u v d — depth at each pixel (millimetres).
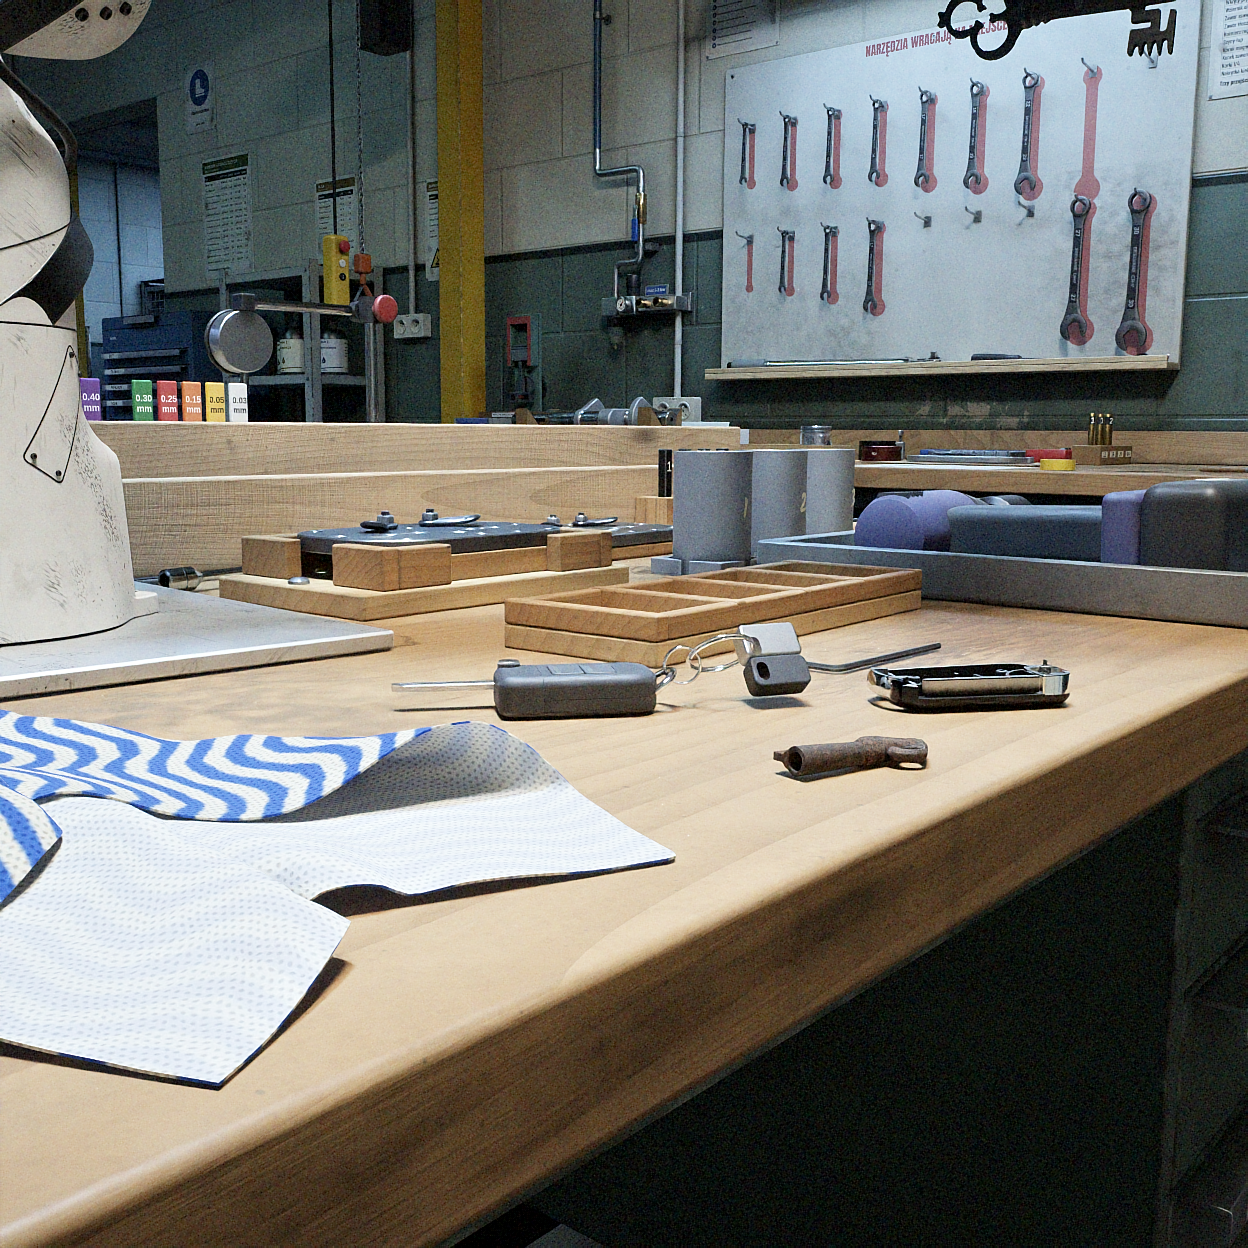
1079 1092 759
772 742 453
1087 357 2881
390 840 334
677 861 327
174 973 248
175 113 5126
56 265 605
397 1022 238
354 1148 218
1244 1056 851
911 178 3177
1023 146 2952
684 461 959
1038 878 550
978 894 397
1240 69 2704
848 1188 869
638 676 491
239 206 4922
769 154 3422
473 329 4036
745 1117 919
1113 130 2864
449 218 3983
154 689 539
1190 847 716
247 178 4873
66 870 287
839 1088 866
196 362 4616
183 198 5152
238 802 350
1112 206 2883
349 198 4519
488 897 301
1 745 380
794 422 3481
